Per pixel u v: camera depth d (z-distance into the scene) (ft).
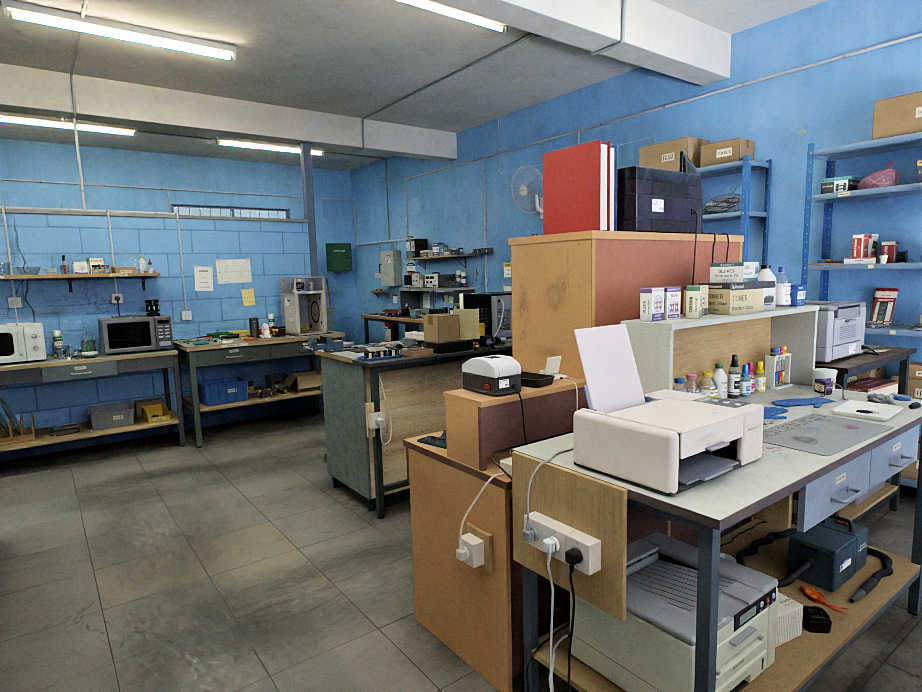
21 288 13.983
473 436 5.810
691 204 7.492
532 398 6.077
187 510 10.728
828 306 8.129
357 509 10.567
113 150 22.025
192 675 6.239
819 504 4.880
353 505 10.756
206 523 10.129
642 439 4.221
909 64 10.291
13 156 20.265
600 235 6.464
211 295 16.591
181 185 23.532
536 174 17.950
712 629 3.951
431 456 6.465
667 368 5.720
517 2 9.068
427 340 10.790
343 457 11.040
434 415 11.025
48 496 11.619
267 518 10.274
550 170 7.230
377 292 26.797
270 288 17.591
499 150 19.210
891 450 5.858
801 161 11.861
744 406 4.740
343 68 14.182
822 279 11.684
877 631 6.677
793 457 4.893
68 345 14.648
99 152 21.763
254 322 15.433
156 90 15.172
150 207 22.936
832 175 11.434
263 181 25.473
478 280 20.793
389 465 10.518
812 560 6.401
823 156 11.208
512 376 5.906
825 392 7.070
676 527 7.350
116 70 13.914
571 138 16.684
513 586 5.676
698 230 7.641
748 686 4.953
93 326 14.934
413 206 23.755
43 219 14.121
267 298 17.562
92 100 14.361
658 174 7.019
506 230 19.322
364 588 7.884
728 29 12.456
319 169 26.954
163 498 11.346
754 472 4.563
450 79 15.191
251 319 15.414
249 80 14.861
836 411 6.209
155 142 21.222
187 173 23.626
